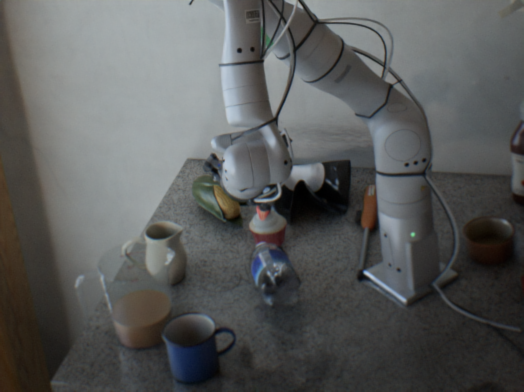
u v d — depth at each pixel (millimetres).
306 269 2555
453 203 2693
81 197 3087
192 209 2779
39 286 3235
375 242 2607
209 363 2300
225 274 2570
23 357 3102
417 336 2349
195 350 2277
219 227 2711
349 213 2703
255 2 2206
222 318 2454
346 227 2661
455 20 2650
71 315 3246
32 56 2961
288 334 2393
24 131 3053
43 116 3021
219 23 2798
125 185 3039
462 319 2376
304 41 2263
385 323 2390
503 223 2542
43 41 2936
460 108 2727
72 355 2408
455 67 2692
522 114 2583
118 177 3035
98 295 3196
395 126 2322
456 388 2223
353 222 2674
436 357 2296
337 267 2550
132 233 3091
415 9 2663
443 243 2579
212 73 2853
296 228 2678
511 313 2375
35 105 3014
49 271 3207
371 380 2263
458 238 2361
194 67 2859
